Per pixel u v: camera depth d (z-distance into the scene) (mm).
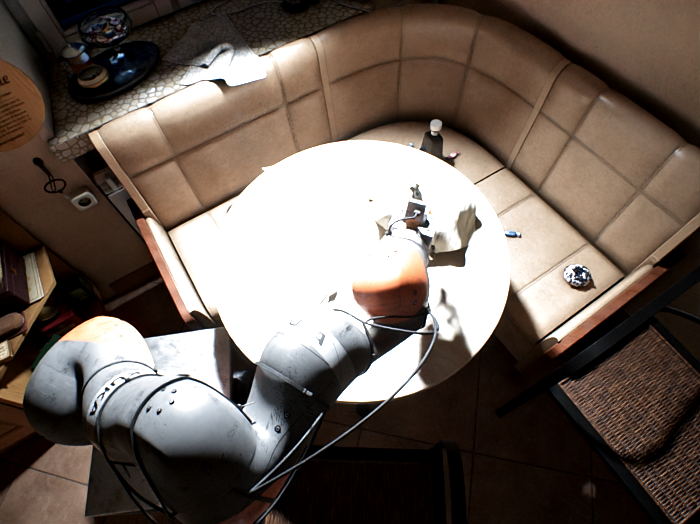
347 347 602
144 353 773
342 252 1131
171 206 1499
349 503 1099
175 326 1844
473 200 1127
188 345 1208
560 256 1414
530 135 1477
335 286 1081
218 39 1421
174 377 534
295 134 1591
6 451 1615
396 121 1793
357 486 1116
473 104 1613
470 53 1495
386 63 1570
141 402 489
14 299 1319
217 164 1486
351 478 1125
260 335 1027
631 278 1271
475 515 1443
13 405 1352
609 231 1372
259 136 1503
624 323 1042
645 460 1109
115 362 690
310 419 574
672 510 1047
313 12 1508
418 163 1270
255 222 1192
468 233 1129
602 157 1284
